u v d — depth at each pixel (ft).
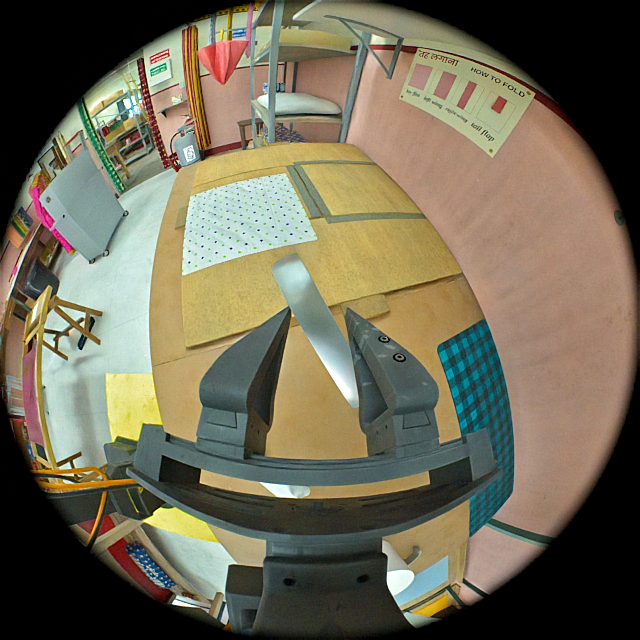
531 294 0.718
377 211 1.288
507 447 0.808
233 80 2.630
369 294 1.027
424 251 1.208
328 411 0.855
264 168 1.372
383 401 0.313
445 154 0.924
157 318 0.892
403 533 0.598
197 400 0.790
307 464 0.177
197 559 1.297
